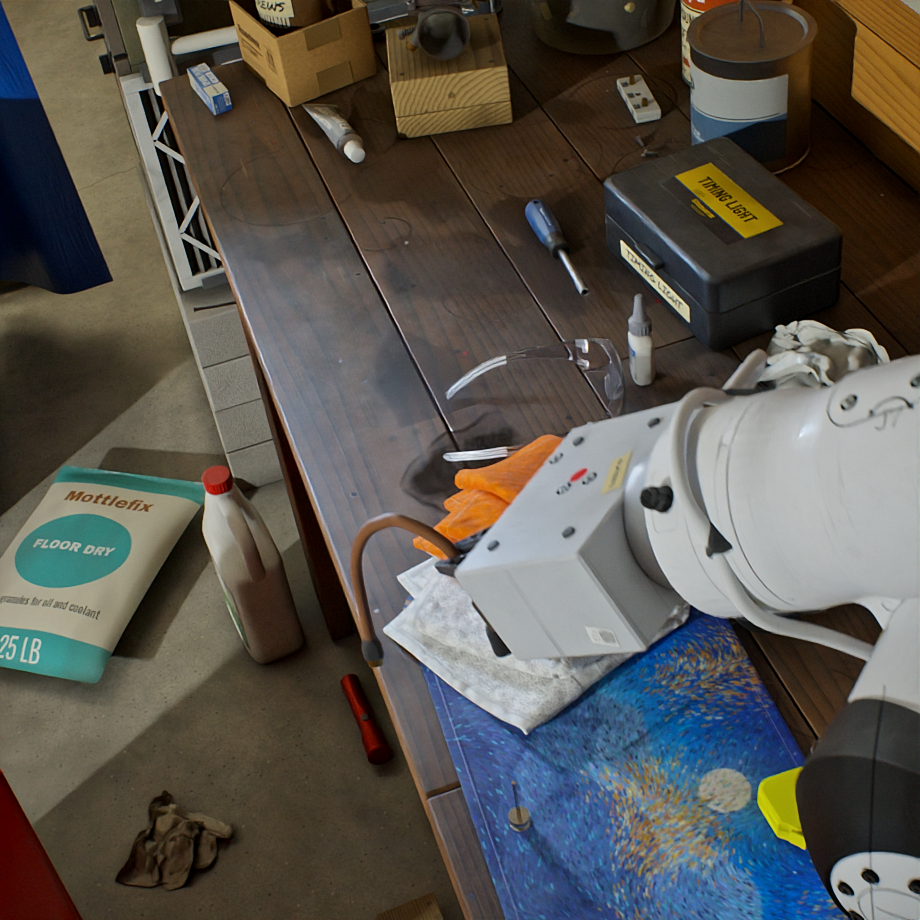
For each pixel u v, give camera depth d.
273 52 1.838
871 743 0.509
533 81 1.851
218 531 2.383
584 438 0.713
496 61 1.741
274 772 2.296
